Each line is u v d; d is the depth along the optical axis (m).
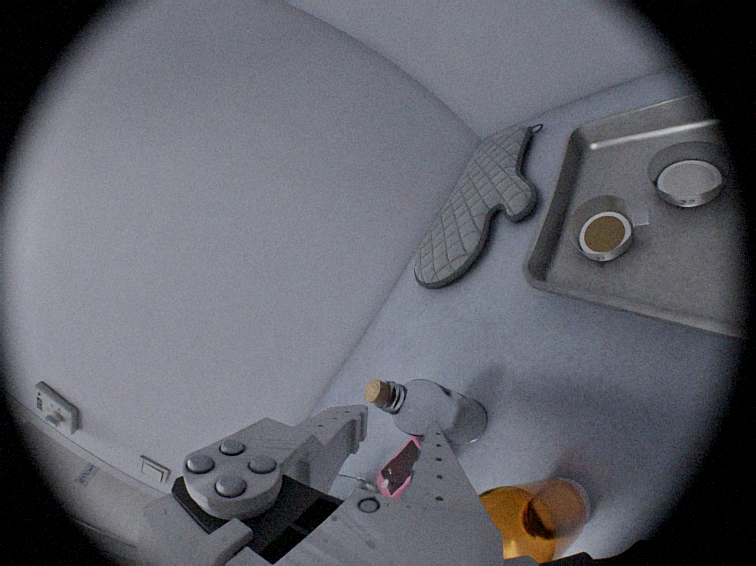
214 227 0.331
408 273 0.408
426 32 0.260
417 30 0.263
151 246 0.299
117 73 0.201
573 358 0.122
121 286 0.286
